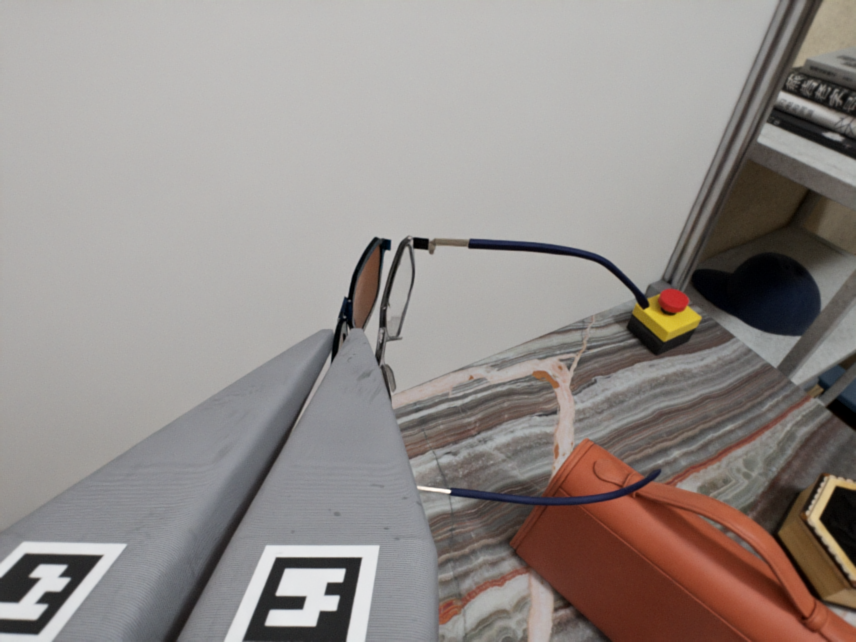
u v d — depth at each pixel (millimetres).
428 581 67
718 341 710
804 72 680
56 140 292
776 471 559
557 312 699
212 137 333
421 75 372
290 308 468
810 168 626
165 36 283
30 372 386
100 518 79
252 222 390
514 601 467
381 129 387
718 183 628
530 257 585
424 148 417
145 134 313
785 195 1115
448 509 534
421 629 60
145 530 76
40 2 247
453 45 368
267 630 59
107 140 305
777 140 677
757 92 549
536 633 447
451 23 356
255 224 392
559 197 537
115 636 60
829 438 589
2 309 343
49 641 57
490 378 666
